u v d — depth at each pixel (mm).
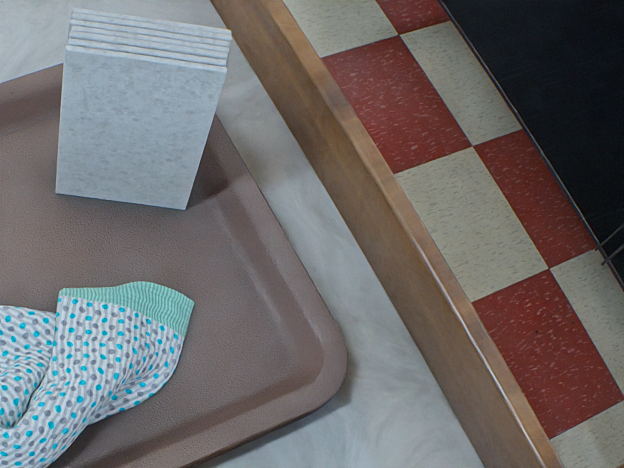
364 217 701
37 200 682
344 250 726
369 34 2121
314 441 678
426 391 702
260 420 641
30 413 590
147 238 686
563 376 1936
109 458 633
